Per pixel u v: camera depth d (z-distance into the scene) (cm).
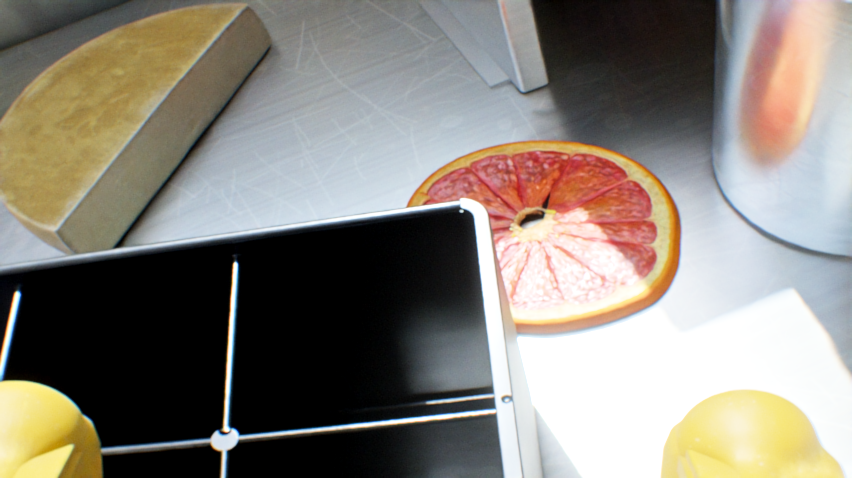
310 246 20.3
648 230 29.8
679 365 27.4
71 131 34.7
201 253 20.4
